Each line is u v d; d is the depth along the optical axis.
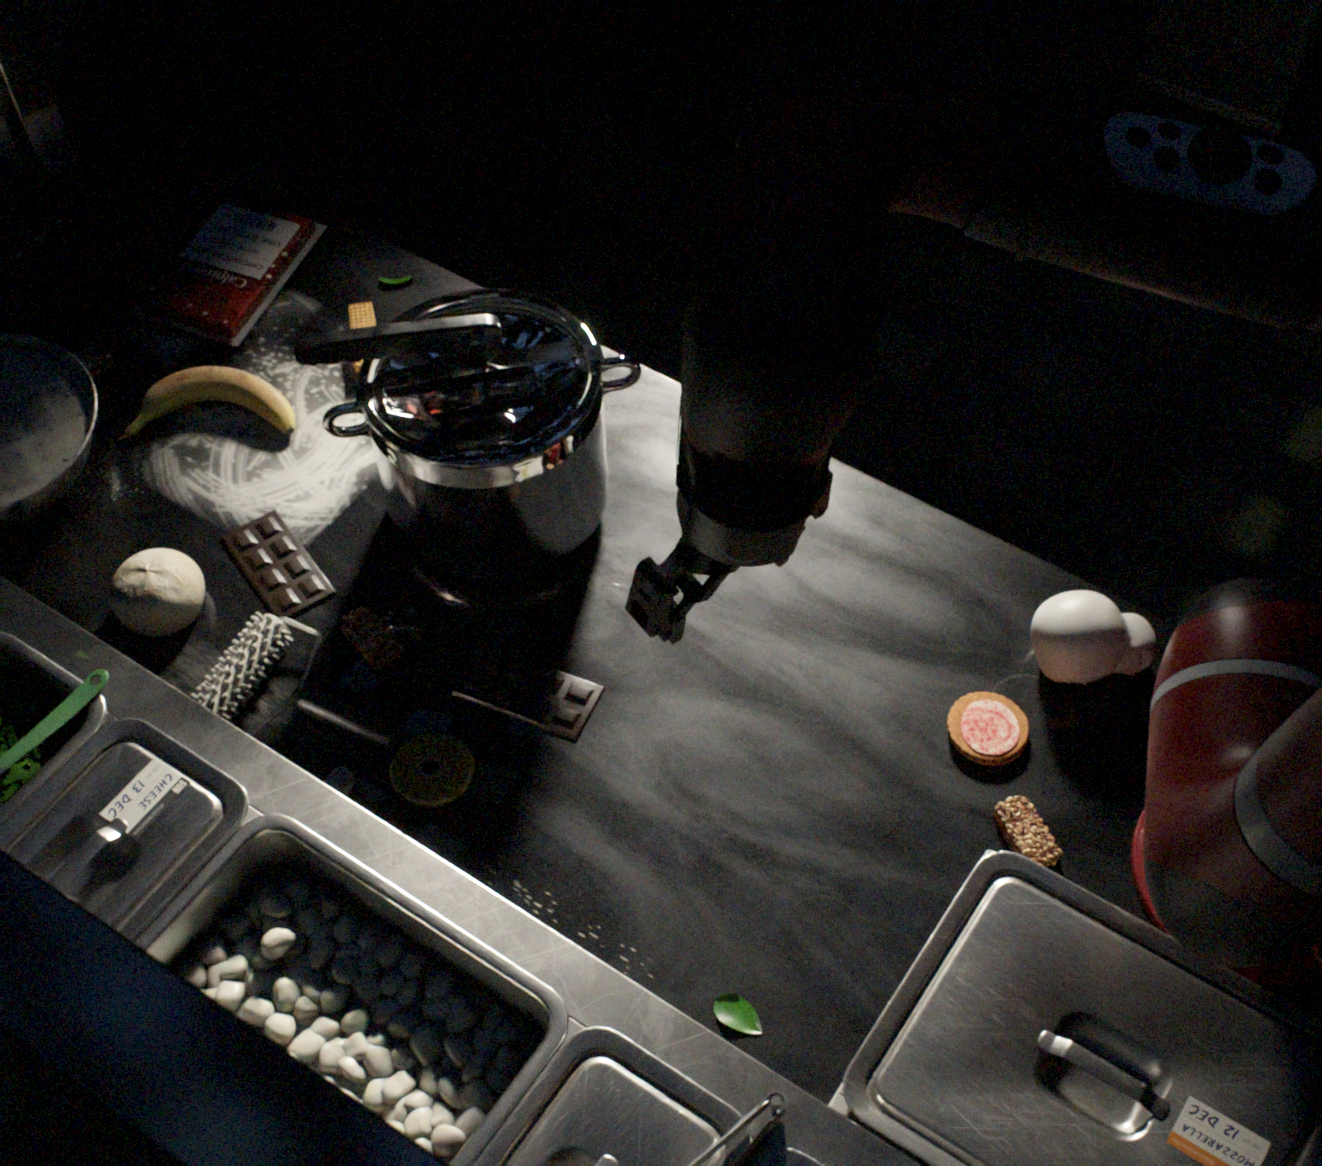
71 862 1.368
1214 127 0.863
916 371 3.021
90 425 1.724
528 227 3.034
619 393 1.839
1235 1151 1.253
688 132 3.172
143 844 1.384
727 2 3.257
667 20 3.632
